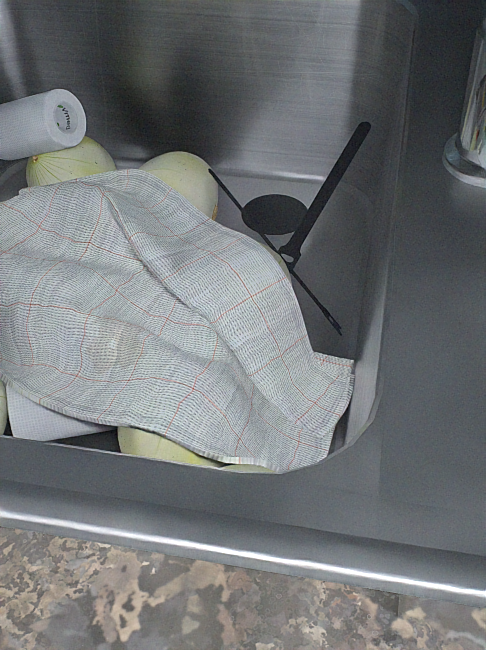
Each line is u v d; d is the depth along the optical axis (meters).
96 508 0.296
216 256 0.544
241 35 0.666
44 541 0.291
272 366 0.531
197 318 0.533
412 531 0.288
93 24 0.684
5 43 0.703
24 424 0.505
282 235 0.684
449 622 0.267
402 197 0.430
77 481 0.306
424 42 0.555
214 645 0.263
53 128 0.608
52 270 0.538
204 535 0.287
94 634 0.266
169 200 0.609
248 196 0.724
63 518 0.293
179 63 0.692
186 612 0.271
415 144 0.465
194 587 0.277
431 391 0.334
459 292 0.376
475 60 0.406
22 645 0.264
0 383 0.509
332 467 0.309
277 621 0.268
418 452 0.312
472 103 0.417
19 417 0.504
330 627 0.266
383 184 0.633
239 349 0.525
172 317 0.545
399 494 0.299
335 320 0.601
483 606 0.270
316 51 0.662
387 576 0.275
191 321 0.535
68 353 0.513
